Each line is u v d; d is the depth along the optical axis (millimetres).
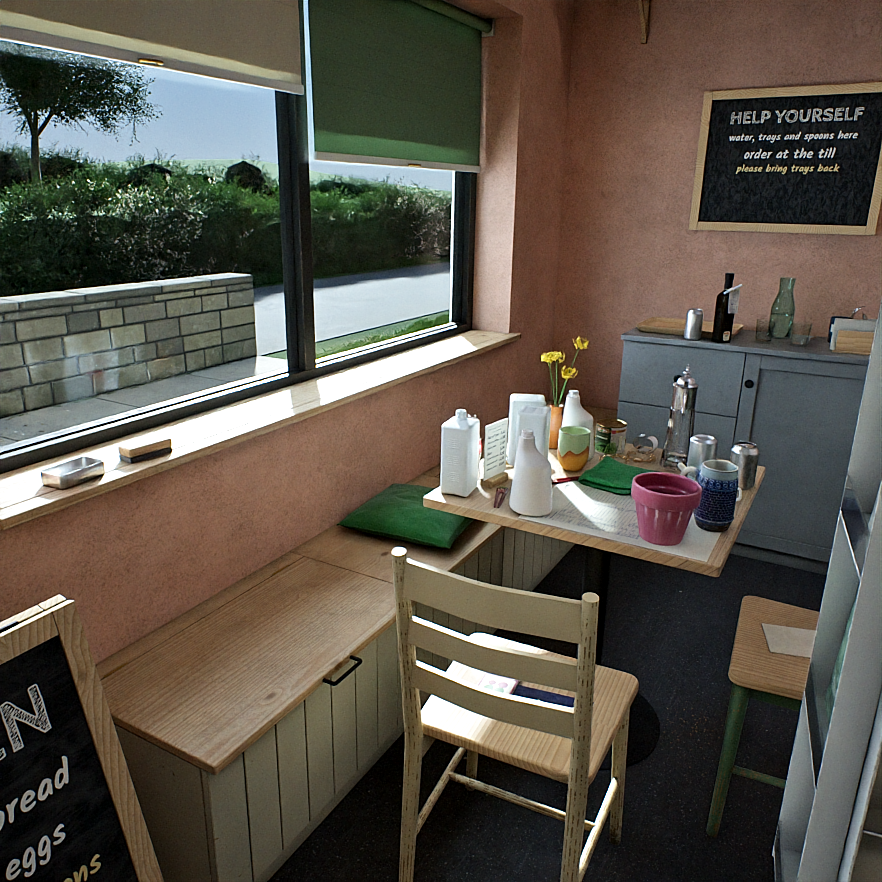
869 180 2942
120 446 1662
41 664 1160
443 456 1829
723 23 3065
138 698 1545
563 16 3253
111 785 1236
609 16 3273
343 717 1772
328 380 2418
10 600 1458
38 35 1473
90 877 1196
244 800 1493
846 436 2851
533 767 1390
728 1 3036
